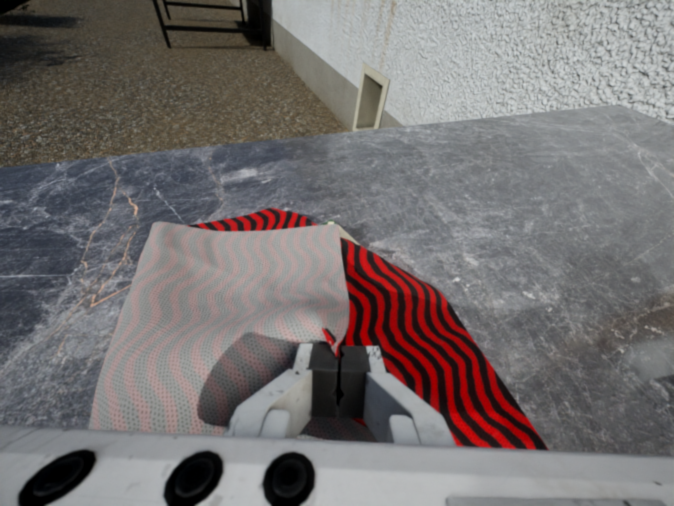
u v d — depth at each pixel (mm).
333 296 138
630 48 675
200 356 109
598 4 709
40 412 120
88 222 198
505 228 245
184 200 225
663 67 634
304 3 2435
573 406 146
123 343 123
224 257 185
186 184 240
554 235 246
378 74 1644
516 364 159
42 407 121
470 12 1033
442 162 318
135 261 179
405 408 64
